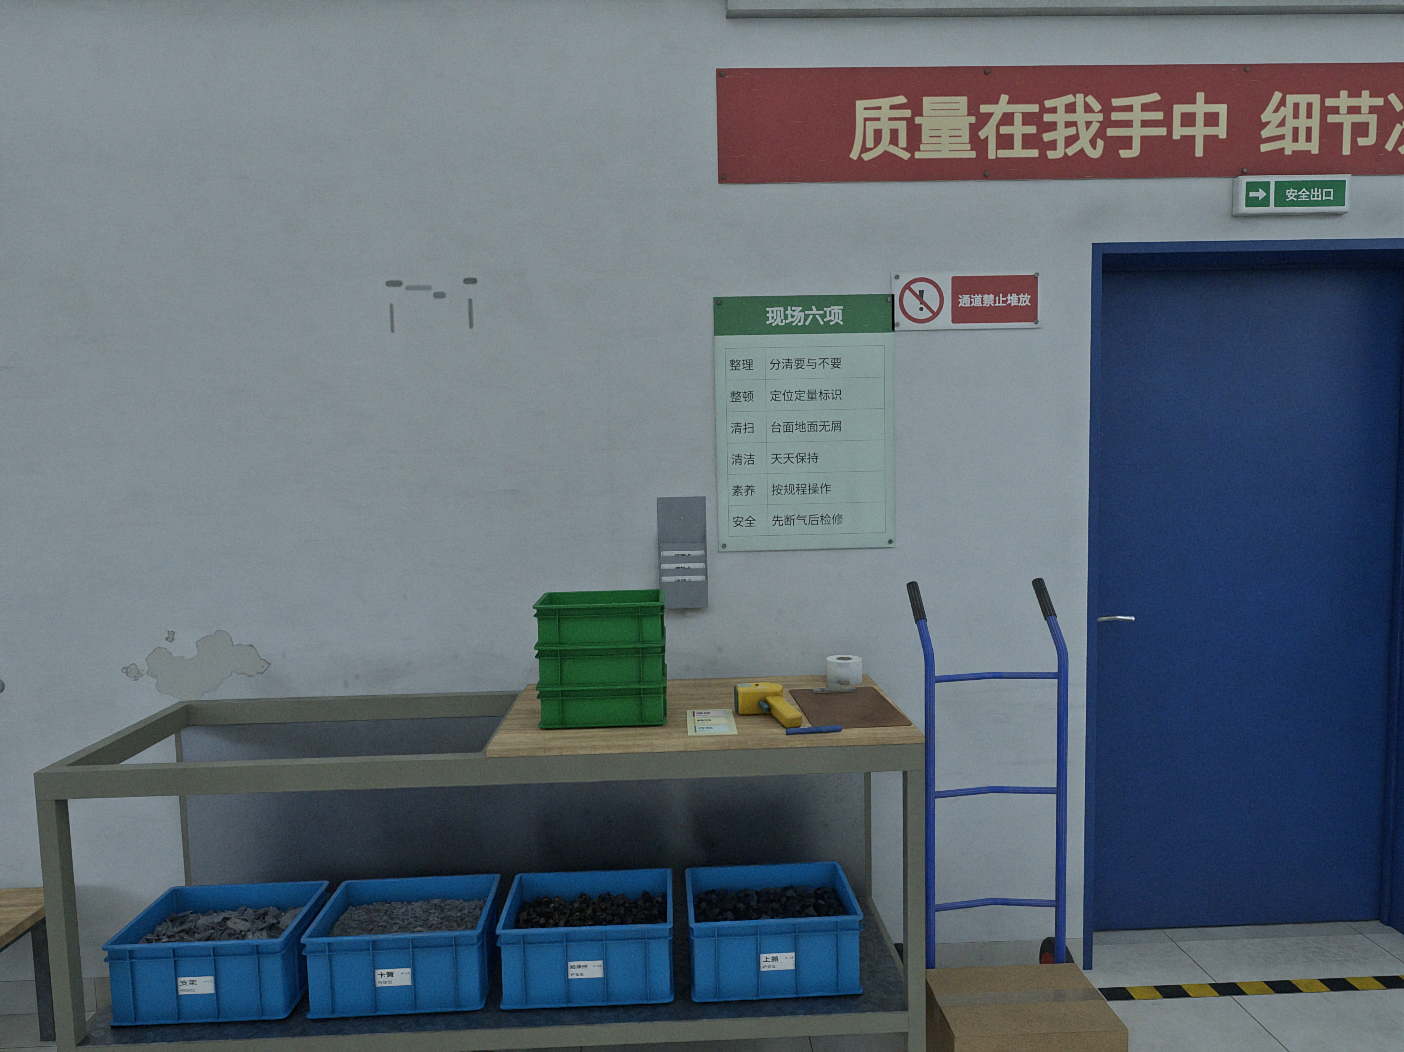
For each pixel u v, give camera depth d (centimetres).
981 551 252.4
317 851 245.5
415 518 246.4
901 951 239.8
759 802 248.6
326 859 245.8
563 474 246.8
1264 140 245.3
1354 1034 232.0
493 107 238.3
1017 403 249.4
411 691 250.2
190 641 247.0
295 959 207.3
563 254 242.0
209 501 244.1
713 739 194.8
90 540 243.9
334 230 239.5
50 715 247.3
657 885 229.3
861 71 240.2
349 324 241.6
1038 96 242.3
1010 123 242.6
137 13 233.4
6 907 233.8
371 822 245.4
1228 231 247.5
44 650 245.9
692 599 245.9
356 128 237.6
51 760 248.3
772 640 252.5
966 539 252.0
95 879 251.5
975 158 243.0
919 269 245.5
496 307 242.5
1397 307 270.8
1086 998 214.7
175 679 247.6
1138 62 243.0
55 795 189.0
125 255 238.2
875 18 239.8
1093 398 250.0
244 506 244.5
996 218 245.1
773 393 246.3
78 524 243.4
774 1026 198.6
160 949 199.1
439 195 239.7
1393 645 278.0
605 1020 198.4
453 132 238.5
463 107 238.1
